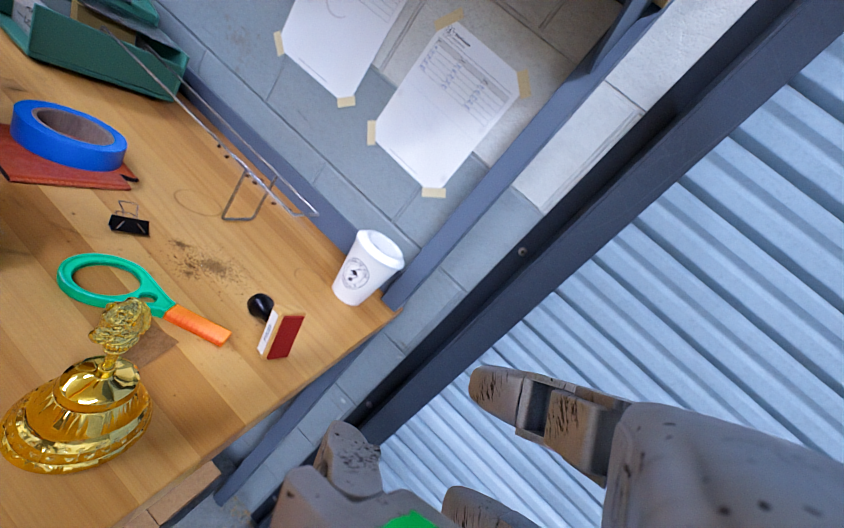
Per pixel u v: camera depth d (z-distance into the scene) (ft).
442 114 1.842
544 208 1.759
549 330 1.698
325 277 1.789
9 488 0.583
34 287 0.842
